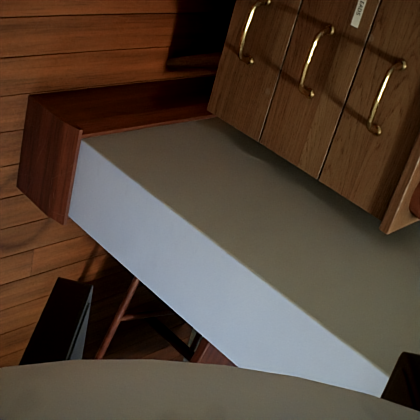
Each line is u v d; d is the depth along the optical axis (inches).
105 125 54.88
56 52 55.44
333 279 44.50
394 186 48.32
